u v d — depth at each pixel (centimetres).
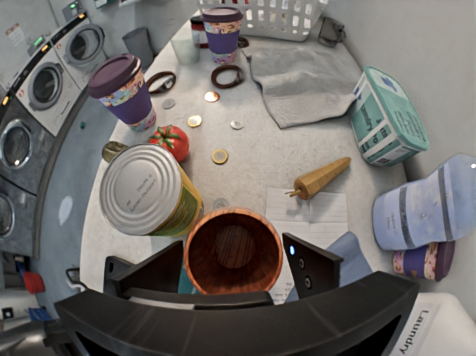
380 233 17.8
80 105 143.1
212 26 23.7
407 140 14.7
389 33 20.7
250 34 38.7
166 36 152.5
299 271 8.3
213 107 27.3
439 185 8.7
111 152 17.9
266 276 11.5
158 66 32.7
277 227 20.0
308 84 28.6
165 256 8.2
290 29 35.3
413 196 13.0
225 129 25.5
